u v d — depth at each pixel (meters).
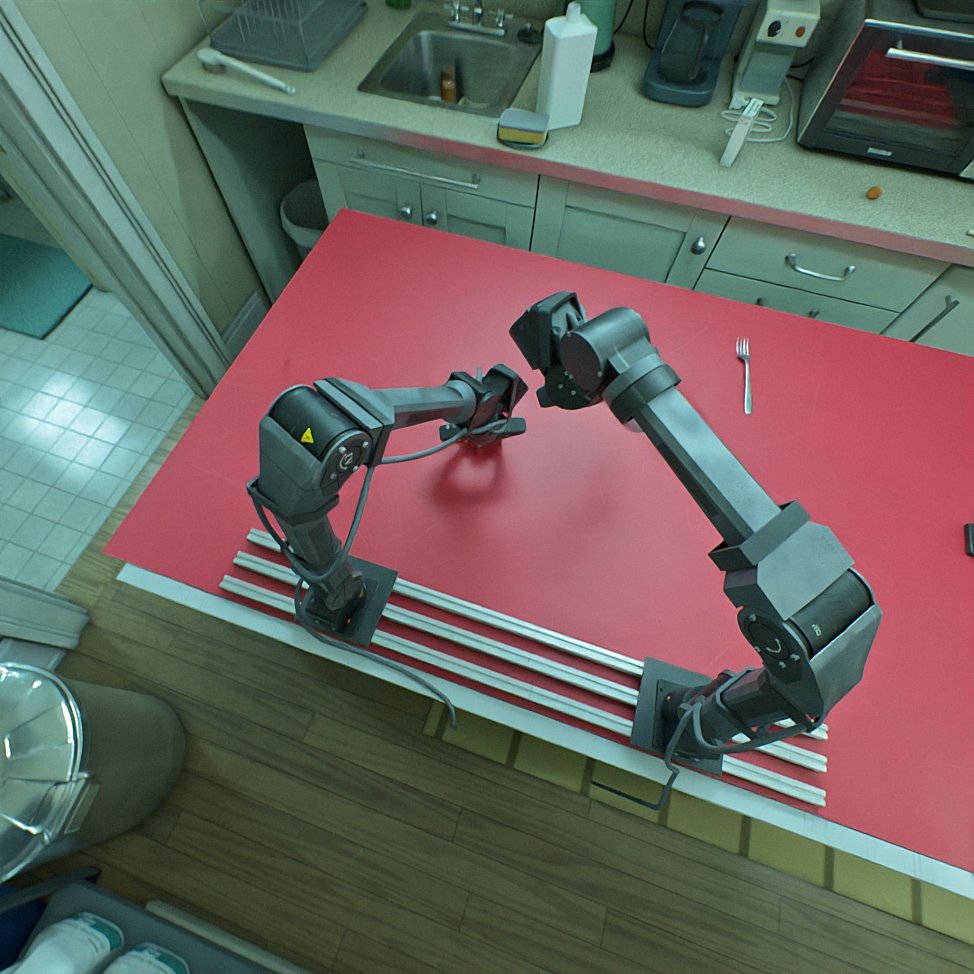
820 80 1.098
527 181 1.219
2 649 1.338
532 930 1.249
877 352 1.070
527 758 1.406
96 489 1.775
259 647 1.543
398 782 1.387
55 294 2.172
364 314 1.112
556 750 1.415
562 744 0.746
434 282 1.156
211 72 1.284
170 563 0.862
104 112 1.188
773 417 0.997
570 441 0.971
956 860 0.683
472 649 0.802
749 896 1.280
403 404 0.537
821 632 0.376
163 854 1.314
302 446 0.452
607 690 0.757
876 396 1.020
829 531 0.395
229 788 1.380
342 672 1.512
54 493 1.767
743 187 1.091
